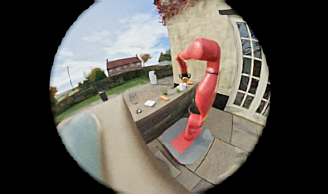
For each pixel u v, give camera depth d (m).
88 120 0.051
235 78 0.526
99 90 3.695
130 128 0.062
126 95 2.262
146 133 0.613
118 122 0.063
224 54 0.545
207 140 0.343
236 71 0.474
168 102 0.670
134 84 3.878
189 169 0.240
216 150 0.309
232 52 0.402
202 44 0.118
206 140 0.347
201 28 0.604
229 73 0.593
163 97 0.763
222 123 0.613
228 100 0.729
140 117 0.500
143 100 1.705
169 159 0.417
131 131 0.058
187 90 0.884
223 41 0.440
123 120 0.069
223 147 0.283
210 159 0.248
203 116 0.248
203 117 0.250
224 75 0.690
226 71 0.633
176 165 0.328
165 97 0.756
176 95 0.792
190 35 0.871
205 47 0.118
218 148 0.316
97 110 0.089
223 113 0.779
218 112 0.861
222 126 0.567
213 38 0.557
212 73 0.170
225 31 0.297
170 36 1.262
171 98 0.741
